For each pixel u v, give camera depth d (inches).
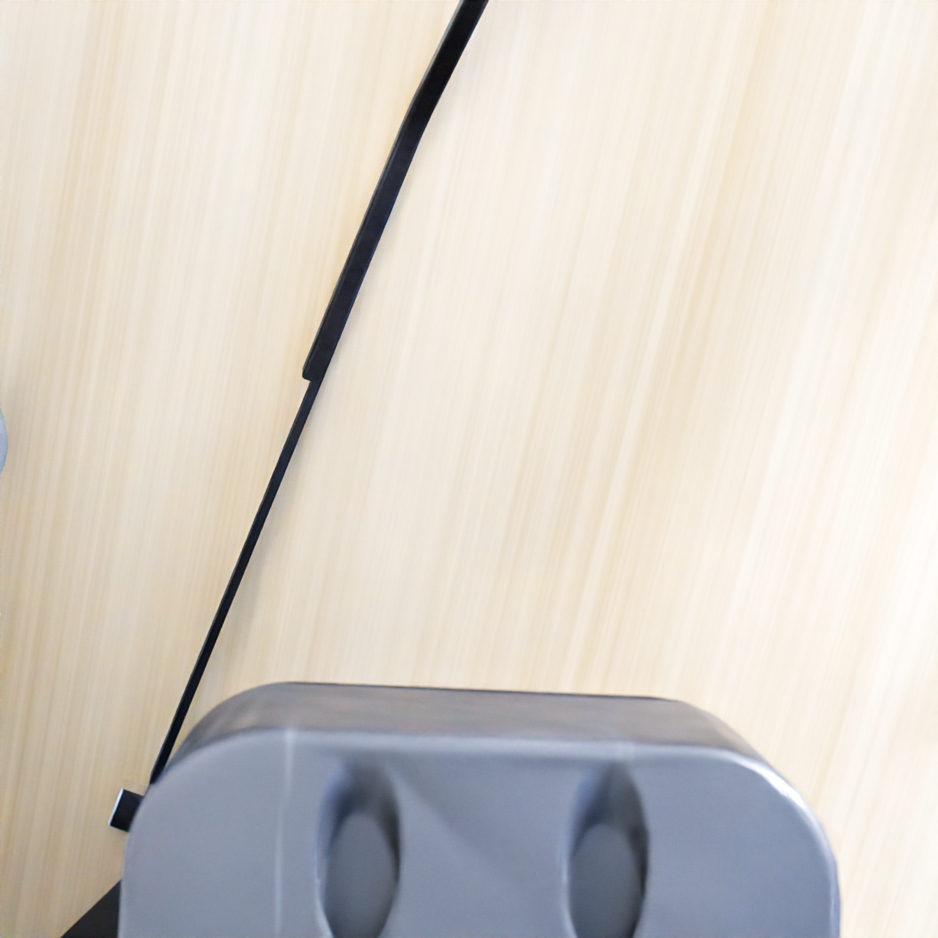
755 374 10.89
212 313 10.85
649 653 11.38
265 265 10.77
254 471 11.11
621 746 5.40
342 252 10.74
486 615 11.33
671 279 10.75
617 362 10.89
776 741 11.53
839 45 10.37
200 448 11.07
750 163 10.56
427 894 5.37
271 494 10.92
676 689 11.45
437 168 10.60
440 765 5.40
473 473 11.09
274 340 10.89
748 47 10.38
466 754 5.40
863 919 11.86
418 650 11.40
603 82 10.45
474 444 11.04
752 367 10.88
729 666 11.40
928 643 11.34
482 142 10.55
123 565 11.28
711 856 5.35
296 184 10.64
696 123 10.50
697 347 10.86
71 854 11.83
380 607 11.33
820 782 11.60
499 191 10.63
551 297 10.79
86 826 11.77
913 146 10.52
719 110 10.48
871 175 10.57
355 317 10.84
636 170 10.58
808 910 5.33
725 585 11.26
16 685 11.51
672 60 10.41
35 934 11.99
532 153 10.57
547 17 10.36
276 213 10.68
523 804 5.38
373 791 5.44
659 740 5.43
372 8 10.36
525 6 10.34
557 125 10.52
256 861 5.39
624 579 11.25
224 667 11.46
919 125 10.49
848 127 10.50
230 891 5.38
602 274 10.75
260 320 10.86
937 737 11.51
